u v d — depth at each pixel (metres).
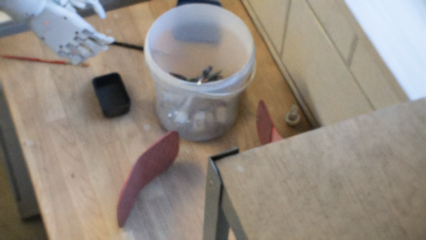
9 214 2.492
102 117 1.635
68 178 1.548
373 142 0.874
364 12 1.285
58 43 1.447
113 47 1.745
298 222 0.812
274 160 0.854
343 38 1.404
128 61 1.724
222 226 0.983
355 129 0.883
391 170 0.854
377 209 0.825
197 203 1.529
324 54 1.496
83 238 1.475
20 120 1.622
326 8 1.435
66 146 1.591
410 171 0.854
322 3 1.445
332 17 1.422
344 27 1.388
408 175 0.851
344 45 1.408
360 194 0.835
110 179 1.551
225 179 0.838
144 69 1.713
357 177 0.847
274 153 0.859
